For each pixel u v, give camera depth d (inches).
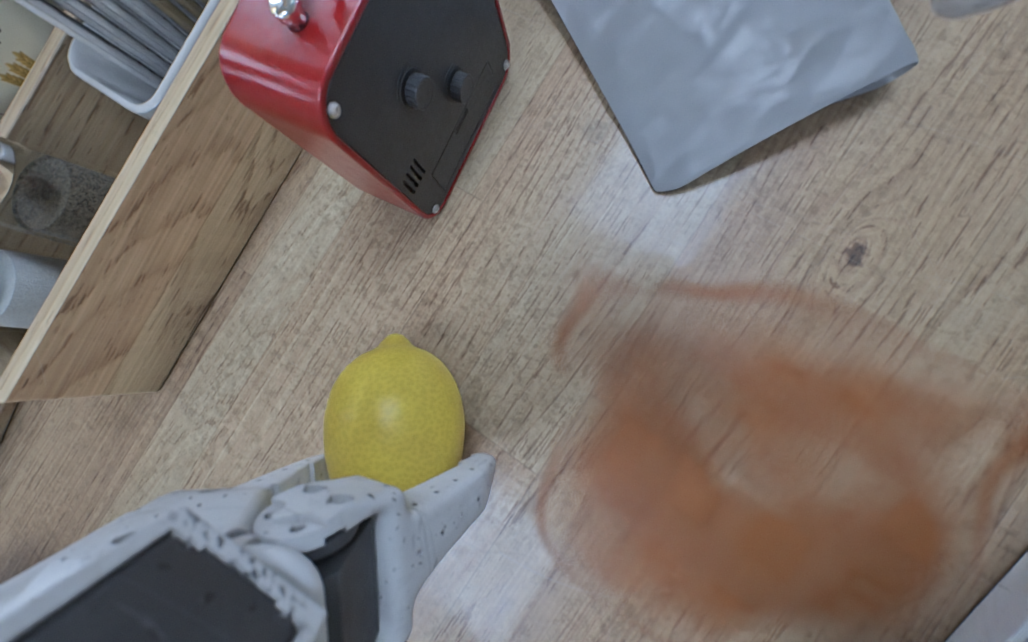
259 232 8.47
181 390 8.47
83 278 6.34
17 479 9.14
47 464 9.00
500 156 7.54
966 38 6.19
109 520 8.52
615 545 6.48
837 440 5.99
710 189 6.72
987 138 6.00
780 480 6.10
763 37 6.02
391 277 7.75
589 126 7.25
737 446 6.25
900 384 5.90
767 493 6.12
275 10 4.12
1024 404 5.60
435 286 7.55
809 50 5.86
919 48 6.30
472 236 7.50
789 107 5.96
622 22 6.74
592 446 6.68
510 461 6.95
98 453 8.75
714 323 6.51
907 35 5.77
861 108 6.38
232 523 3.14
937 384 5.83
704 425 6.39
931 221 6.04
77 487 8.77
